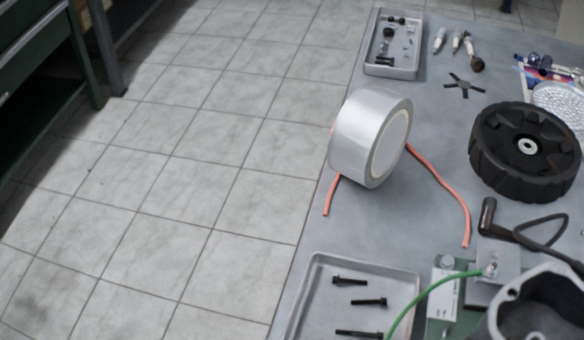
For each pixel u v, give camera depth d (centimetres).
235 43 254.9
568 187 56.6
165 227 171.6
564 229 53.3
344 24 265.0
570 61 79.8
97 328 143.3
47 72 248.3
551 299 35.6
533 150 60.1
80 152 201.0
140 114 216.8
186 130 207.8
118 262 161.3
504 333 35.0
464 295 47.5
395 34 84.9
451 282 49.2
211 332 142.8
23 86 208.7
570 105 68.9
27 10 156.1
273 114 212.5
